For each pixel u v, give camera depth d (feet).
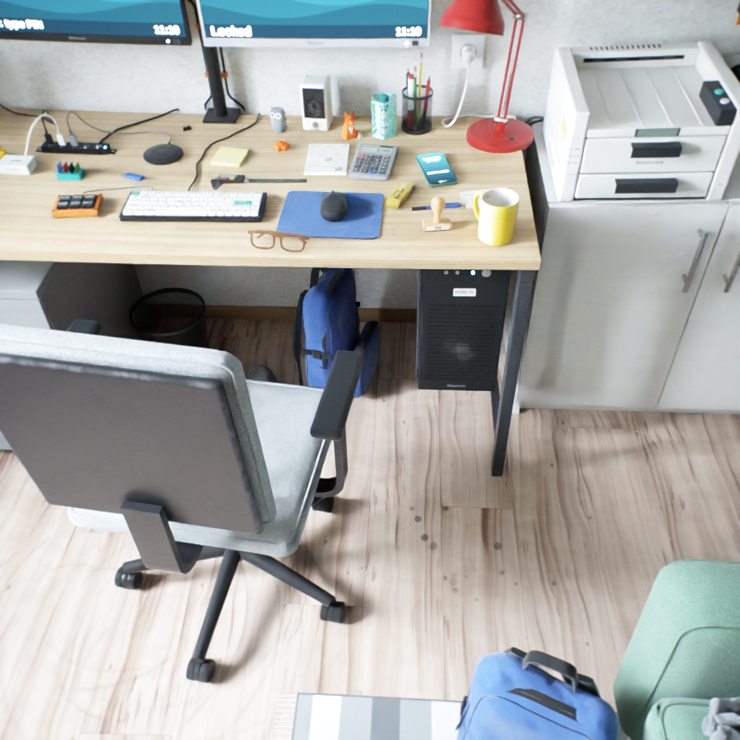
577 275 6.253
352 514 6.674
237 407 3.616
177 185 6.064
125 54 6.757
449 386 6.450
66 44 6.741
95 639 5.913
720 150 5.502
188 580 6.248
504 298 5.778
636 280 6.257
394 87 6.789
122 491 4.250
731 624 3.820
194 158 6.379
